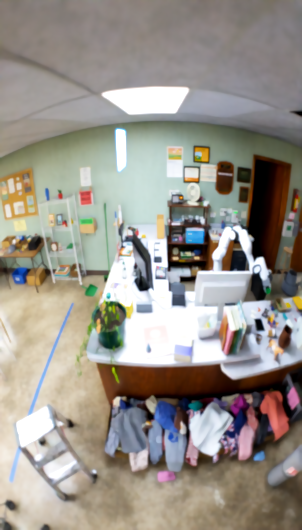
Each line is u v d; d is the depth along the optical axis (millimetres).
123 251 2770
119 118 2238
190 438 1498
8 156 3023
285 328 1506
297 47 225
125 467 1463
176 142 3041
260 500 999
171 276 3690
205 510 1076
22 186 3303
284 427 1408
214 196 3387
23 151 3019
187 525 978
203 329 1562
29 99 619
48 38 258
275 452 1354
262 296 3285
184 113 1927
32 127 1332
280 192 3403
